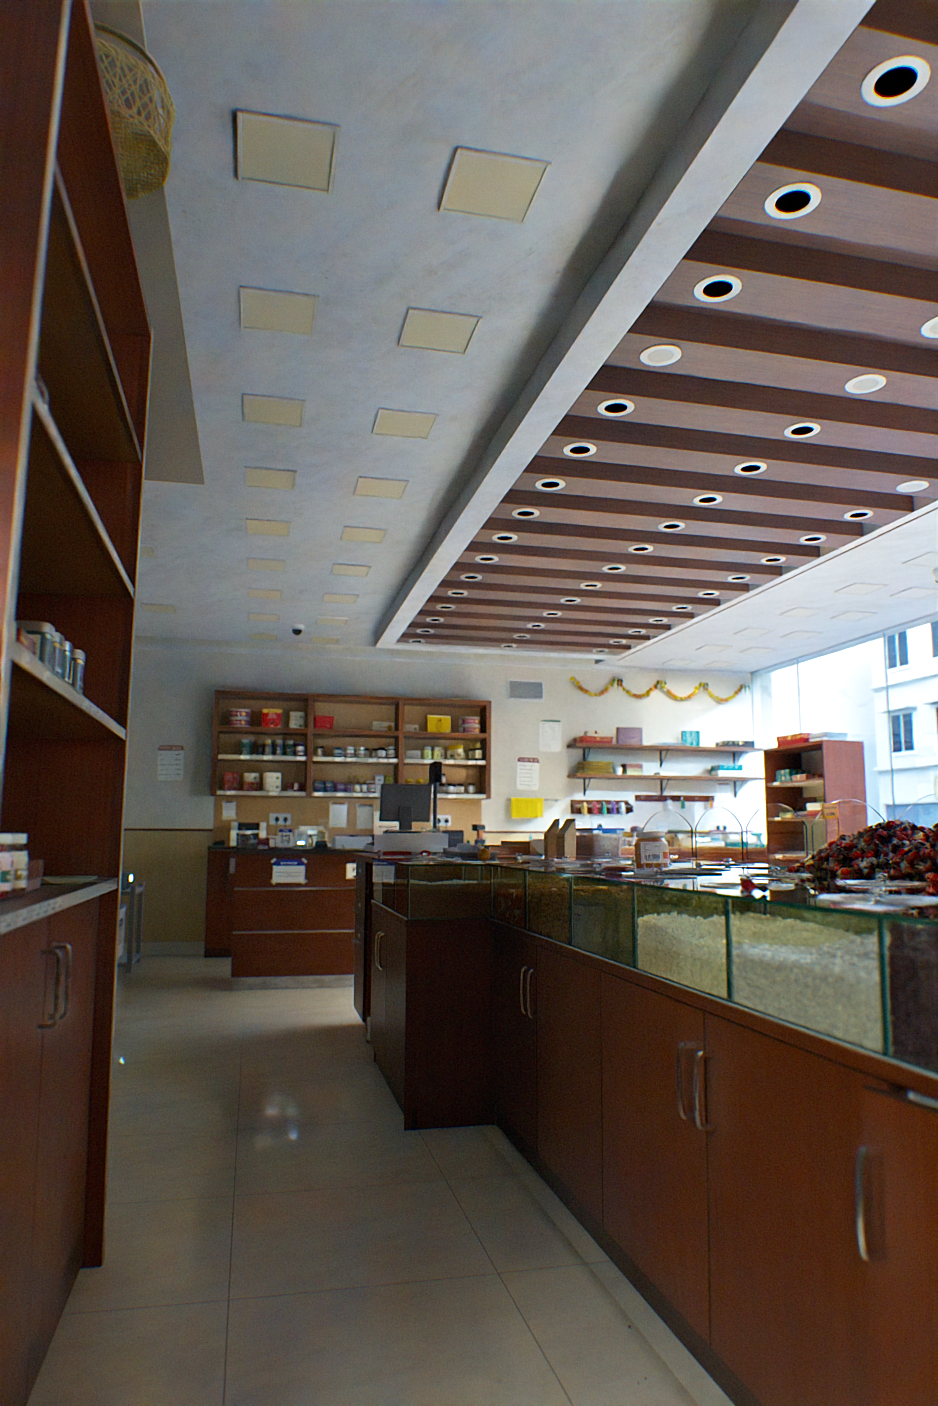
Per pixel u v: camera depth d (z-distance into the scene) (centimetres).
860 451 395.5
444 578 567.3
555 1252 222.0
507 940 307.4
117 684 230.0
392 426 382.7
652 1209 190.8
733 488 423.3
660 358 302.1
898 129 214.8
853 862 237.2
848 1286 127.7
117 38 191.1
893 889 177.2
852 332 304.7
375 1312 193.0
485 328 308.5
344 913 617.1
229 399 359.7
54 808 222.8
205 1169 275.8
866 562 548.6
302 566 586.5
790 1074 144.3
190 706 796.8
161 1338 181.4
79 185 185.0
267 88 207.0
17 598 227.3
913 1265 110.0
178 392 350.6
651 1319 190.4
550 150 226.5
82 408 207.0
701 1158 171.3
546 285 283.7
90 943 211.7
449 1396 163.4
